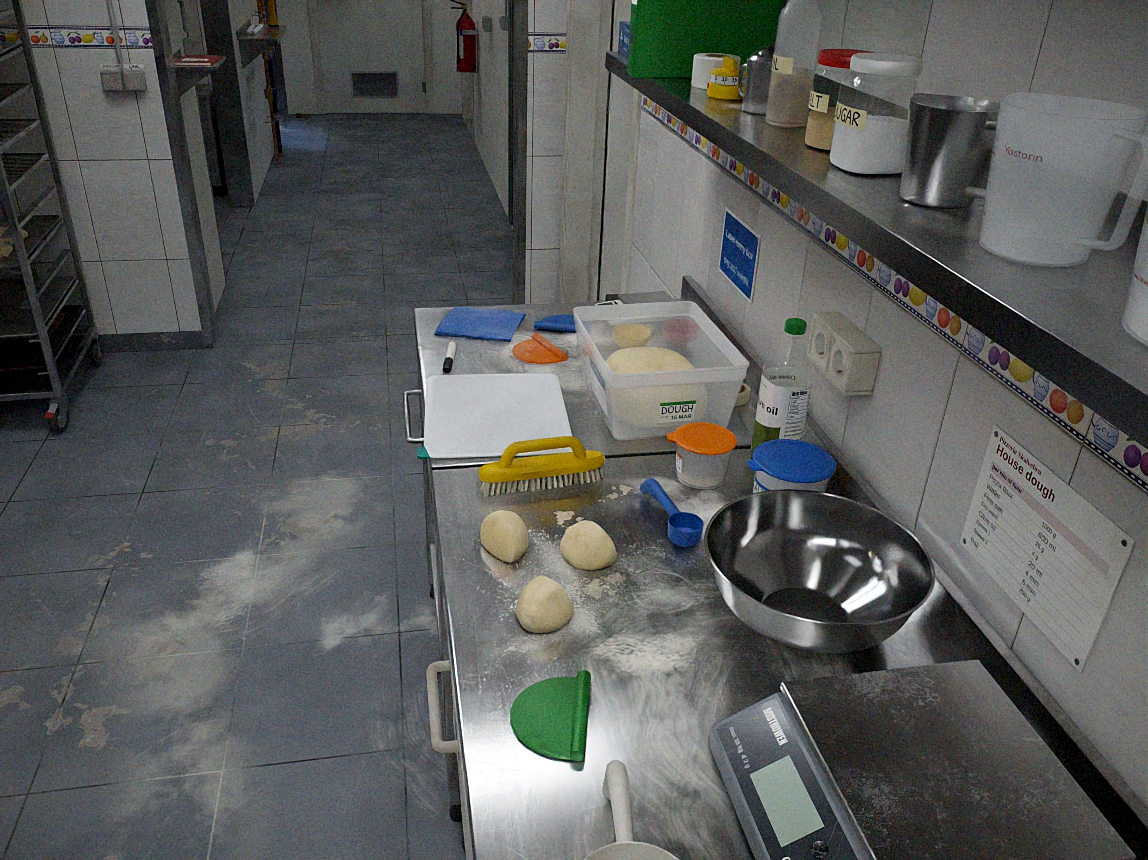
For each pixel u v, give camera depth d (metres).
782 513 1.397
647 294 2.321
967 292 0.824
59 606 2.604
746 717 1.073
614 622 1.300
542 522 1.505
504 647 1.249
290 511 3.044
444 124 8.451
